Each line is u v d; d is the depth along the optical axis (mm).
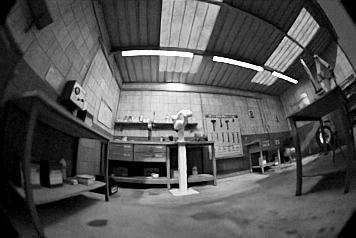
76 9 756
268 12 1388
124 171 2238
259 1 1230
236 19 1732
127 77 3192
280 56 2398
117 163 2593
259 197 1012
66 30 773
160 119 3118
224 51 2514
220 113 3405
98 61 1787
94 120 1854
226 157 2842
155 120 3088
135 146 2150
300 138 3013
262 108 3727
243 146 3150
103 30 1671
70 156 1128
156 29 1997
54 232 202
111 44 2158
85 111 1049
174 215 911
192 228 655
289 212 464
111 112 2626
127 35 2035
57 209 473
